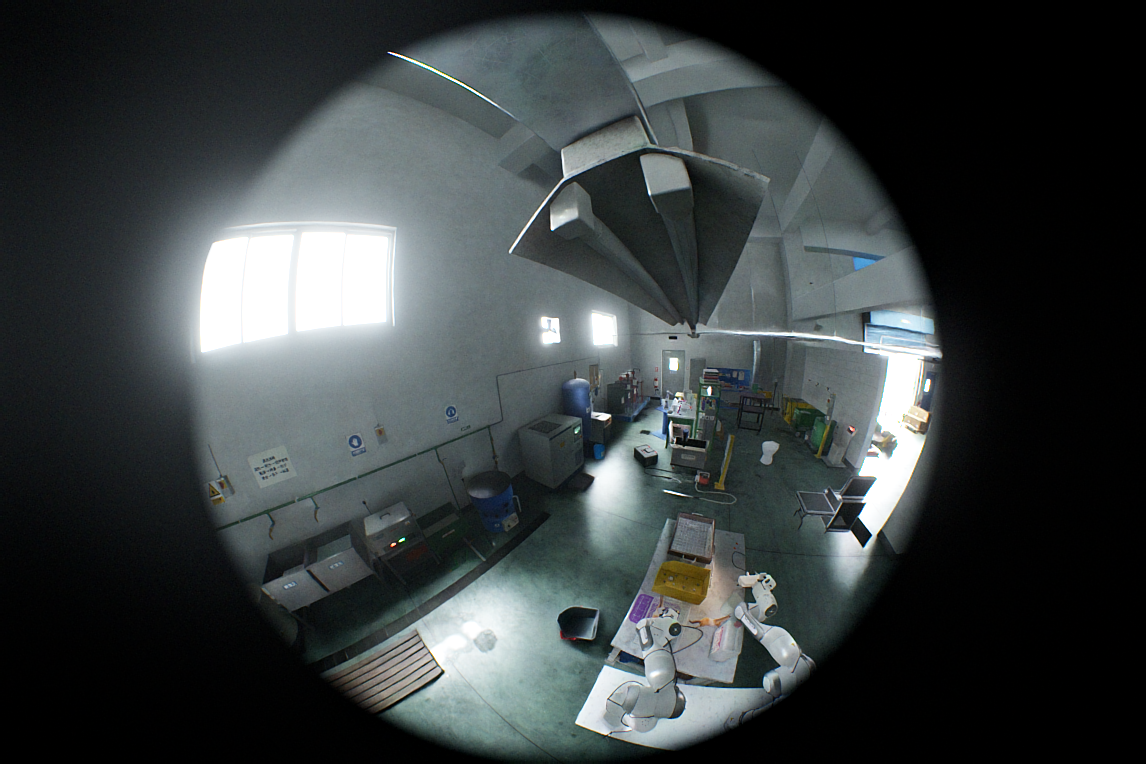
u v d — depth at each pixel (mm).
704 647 449
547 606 1378
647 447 4043
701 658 393
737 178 57
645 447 4054
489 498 2209
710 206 100
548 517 2712
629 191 122
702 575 890
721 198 83
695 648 464
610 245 175
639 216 160
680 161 69
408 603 1131
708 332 3507
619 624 1129
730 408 5789
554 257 193
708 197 91
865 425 1424
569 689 571
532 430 3303
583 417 4039
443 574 1617
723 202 85
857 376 1732
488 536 2306
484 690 497
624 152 81
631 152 79
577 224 128
